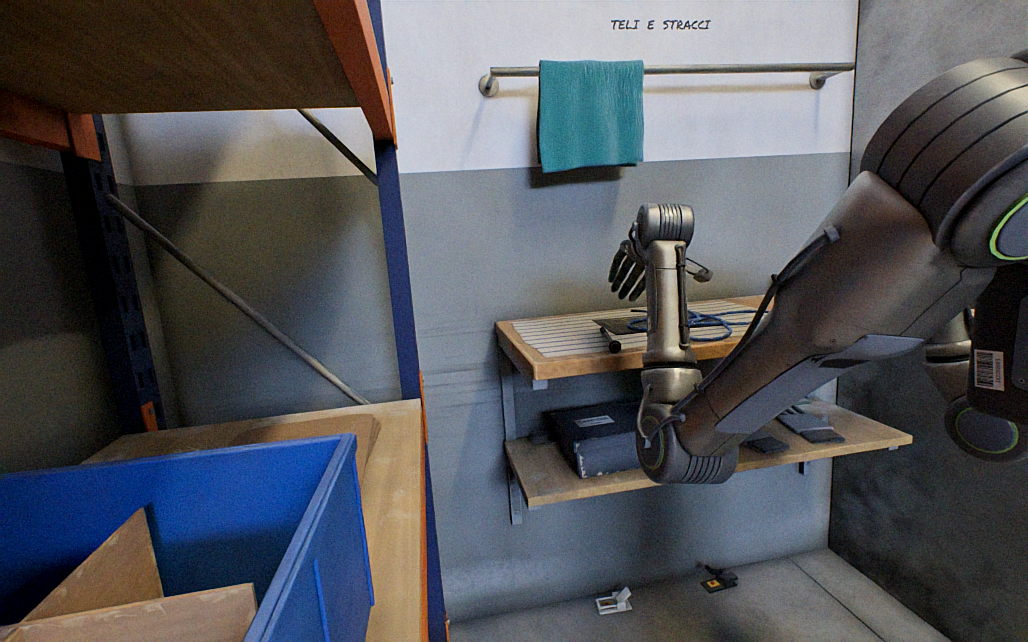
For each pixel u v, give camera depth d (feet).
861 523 4.836
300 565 0.798
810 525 5.213
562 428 3.721
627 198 4.245
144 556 1.180
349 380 4.074
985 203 0.897
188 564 1.304
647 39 4.048
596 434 3.568
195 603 0.875
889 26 4.070
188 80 2.264
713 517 4.969
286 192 3.748
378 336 4.056
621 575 4.885
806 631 4.263
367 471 2.280
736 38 4.183
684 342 2.157
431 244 4.009
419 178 3.906
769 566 5.083
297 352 3.181
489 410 4.341
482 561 4.579
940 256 1.021
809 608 4.508
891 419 4.404
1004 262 1.004
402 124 3.816
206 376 3.865
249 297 3.825
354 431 2.678
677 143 4.244
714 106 4.248
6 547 1.229
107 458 2.643
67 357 2.745
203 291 3.759
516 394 4.362
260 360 3.919
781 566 5.071
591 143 3.692
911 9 3.882
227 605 0.886
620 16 3.978
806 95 4.386
